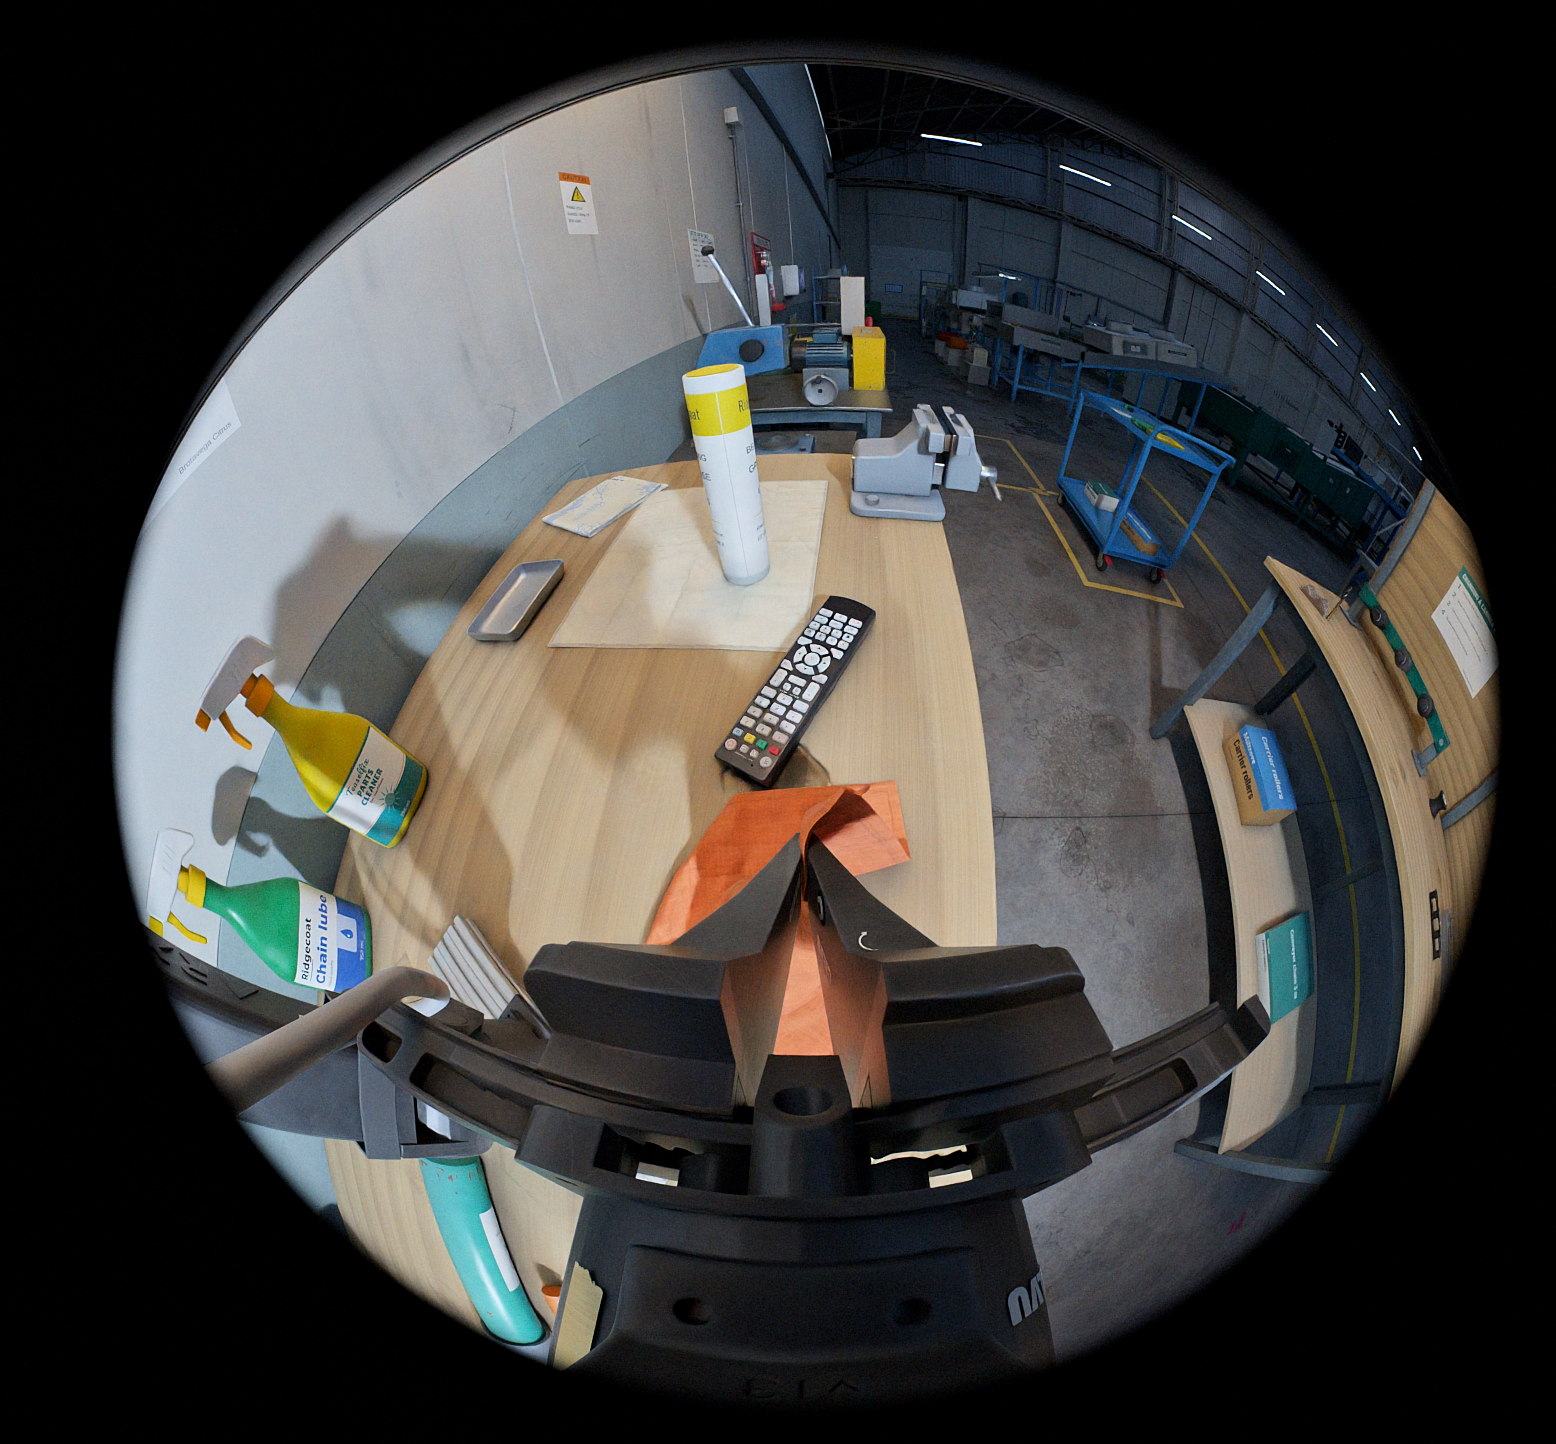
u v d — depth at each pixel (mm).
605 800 323
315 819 260
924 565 459
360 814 246
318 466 189
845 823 153
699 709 366
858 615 383
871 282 9530
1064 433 3123
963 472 479
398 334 199
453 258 186
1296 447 1950
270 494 134
